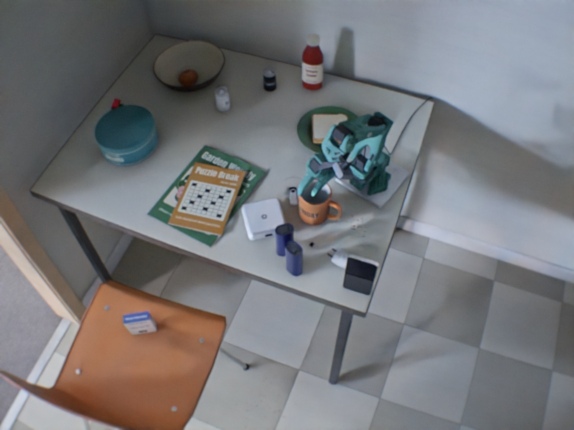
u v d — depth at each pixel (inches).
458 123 68.18
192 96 66.99
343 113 63.91
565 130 61.62
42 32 55.15
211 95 66.98
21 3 50.56
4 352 77.81
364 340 78.63
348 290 51.37
